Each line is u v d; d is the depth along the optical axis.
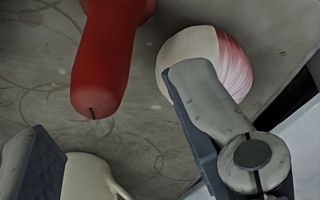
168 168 0.319
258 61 0.206
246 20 0.181
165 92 0.172
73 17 0.181
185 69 0.072
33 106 0.245
